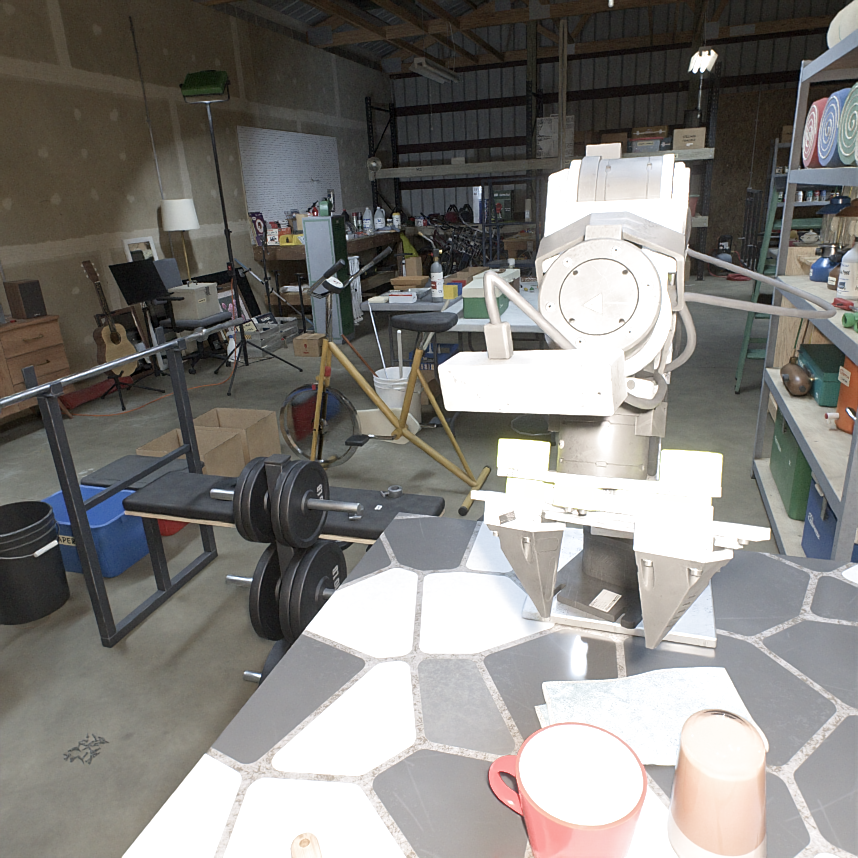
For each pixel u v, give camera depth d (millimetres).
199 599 2516
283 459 1489
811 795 579
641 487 391
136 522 2755
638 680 708
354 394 4959
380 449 3880
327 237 6262
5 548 2312
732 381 4791
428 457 3728
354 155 9813
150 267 5402
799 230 9672
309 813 587
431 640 803
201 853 557
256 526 1492
